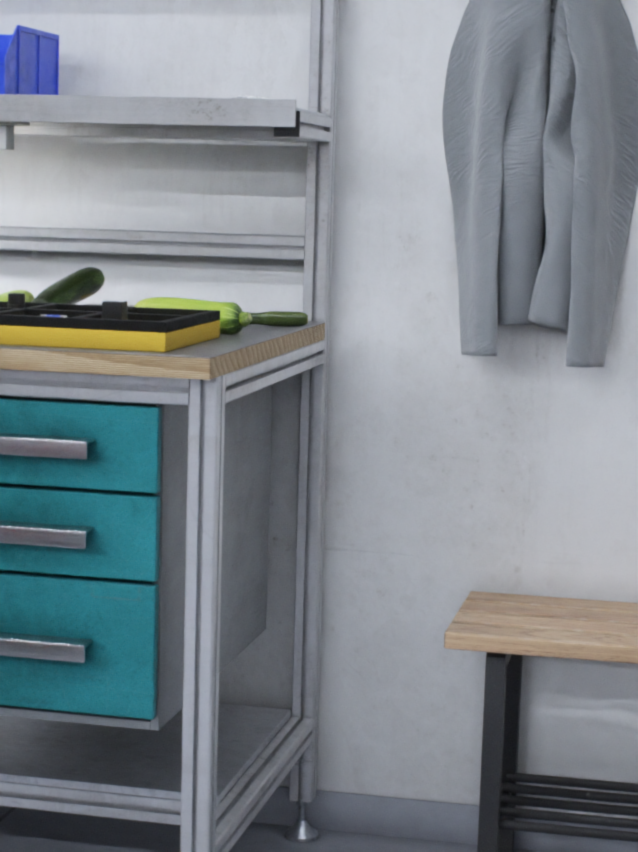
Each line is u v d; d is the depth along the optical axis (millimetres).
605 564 3044
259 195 3095
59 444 2402
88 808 2709
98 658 2462
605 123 2891
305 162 3072
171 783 2712
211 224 3119
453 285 3043
